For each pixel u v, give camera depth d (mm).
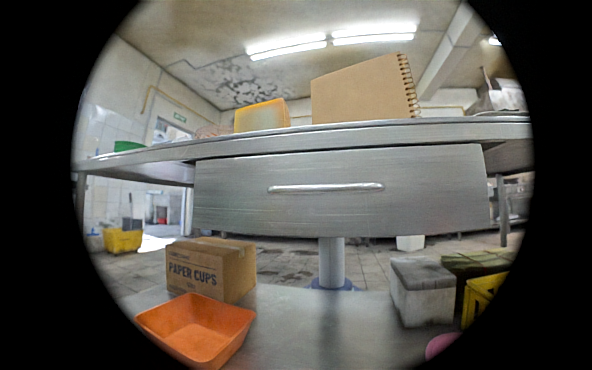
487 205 192
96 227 1569
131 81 2064
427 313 506
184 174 693
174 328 479
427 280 535
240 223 265
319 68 2886
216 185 287
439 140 223
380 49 2401
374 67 372
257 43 2325
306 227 243
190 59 2488
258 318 636
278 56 2601
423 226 209
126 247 1608
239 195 274
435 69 2413
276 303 763
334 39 2222
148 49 2121
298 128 272
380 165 236
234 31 2086
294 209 251
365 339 495
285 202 256
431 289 524
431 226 207
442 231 202
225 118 4203
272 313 678
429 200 213
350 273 1555
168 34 1952
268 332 550
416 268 650
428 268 630
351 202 236
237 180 280
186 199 3212
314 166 256
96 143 1643
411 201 219
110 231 1617
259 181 271
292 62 2742
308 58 2656
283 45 2308
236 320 528
